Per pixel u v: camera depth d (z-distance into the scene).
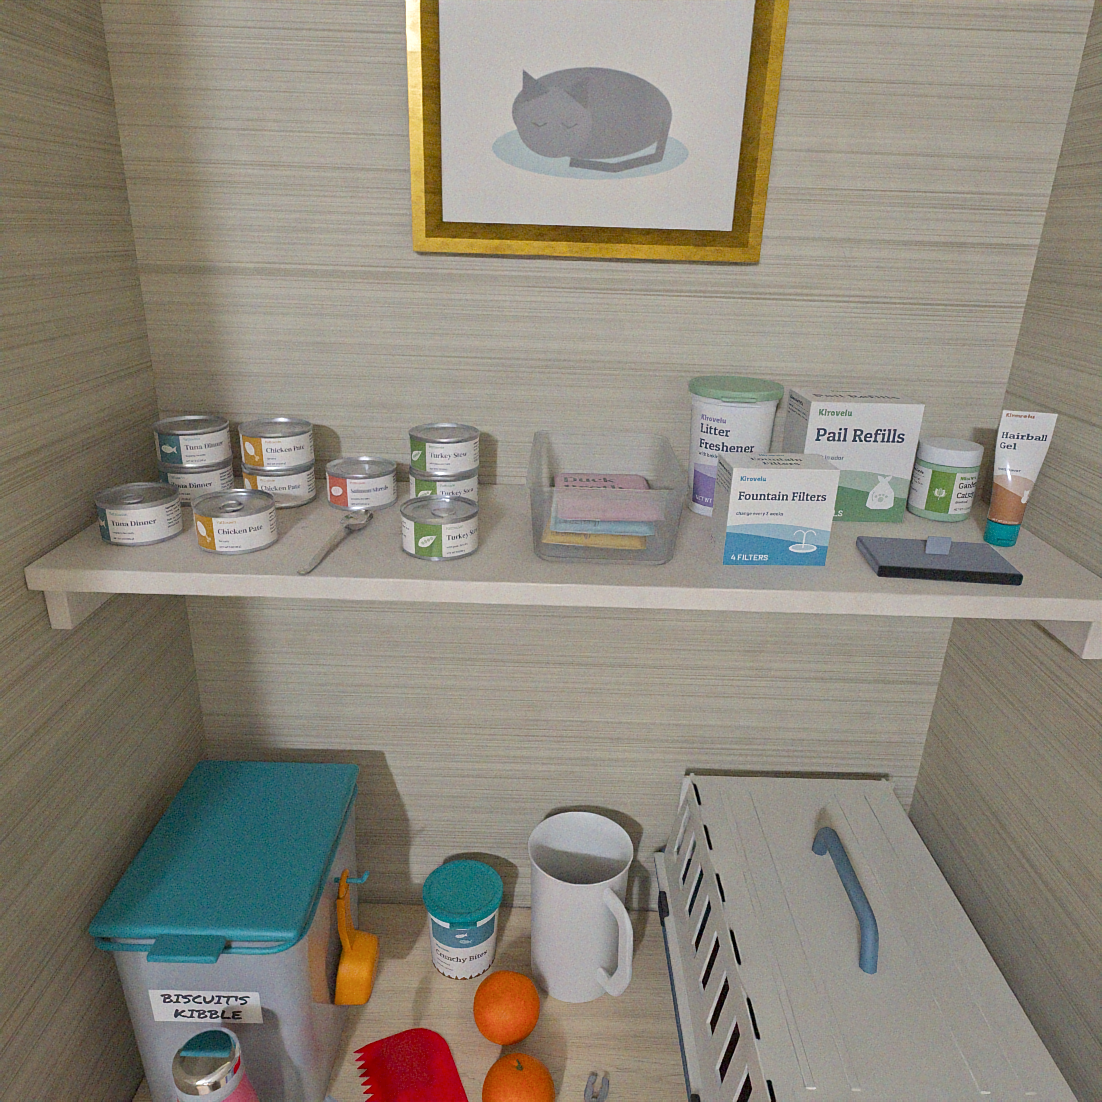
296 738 1.036
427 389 0.877
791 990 0.719
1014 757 0.839
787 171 0.800
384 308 0.847
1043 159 0.795
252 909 0.745
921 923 0.794
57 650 0.715
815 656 0.991
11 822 0.659
